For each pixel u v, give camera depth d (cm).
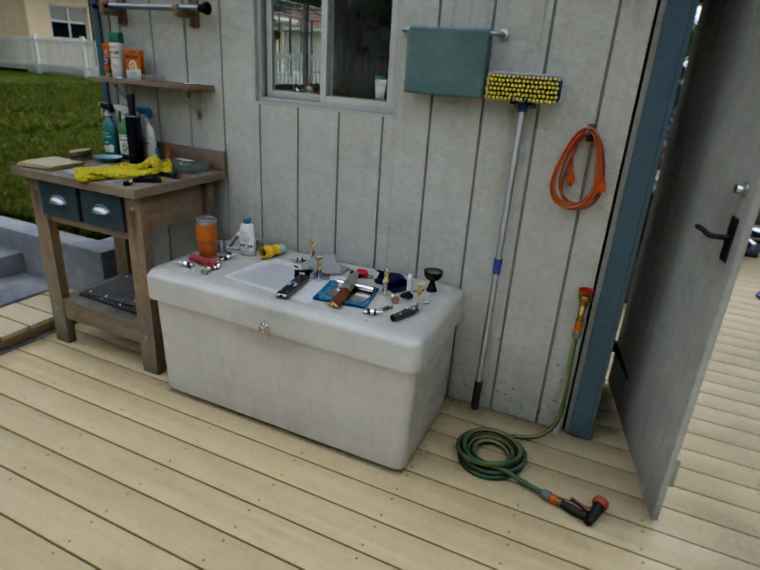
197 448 205.6
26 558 157.4
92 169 240.1
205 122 257.3
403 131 217.5
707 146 180.7
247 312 199.1
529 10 185.1
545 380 226.8
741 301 381.2
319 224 248.4
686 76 212.6
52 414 219.0
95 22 264.1
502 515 183.8
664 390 188.6
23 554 158.6
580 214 199.1
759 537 181.9
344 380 193.7
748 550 176.4
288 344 199.2
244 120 247.7
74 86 1322.0
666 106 175.7
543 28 185.0
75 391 234.5
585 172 194.8
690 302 176.4
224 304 202.8
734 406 255.4
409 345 174.9
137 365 256.7
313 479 194.1
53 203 235.5
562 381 222.7
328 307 193.2
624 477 205.1
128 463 195.9
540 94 182.8
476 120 204.1
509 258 215.7
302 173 243.7
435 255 228.8
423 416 207.1
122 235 230.2
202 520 174.2
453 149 211.3
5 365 249.8
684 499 196.2
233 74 242.5
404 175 223.3
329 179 238.8
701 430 236.0
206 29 241.0
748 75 157.2
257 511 178.9
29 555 158.4
